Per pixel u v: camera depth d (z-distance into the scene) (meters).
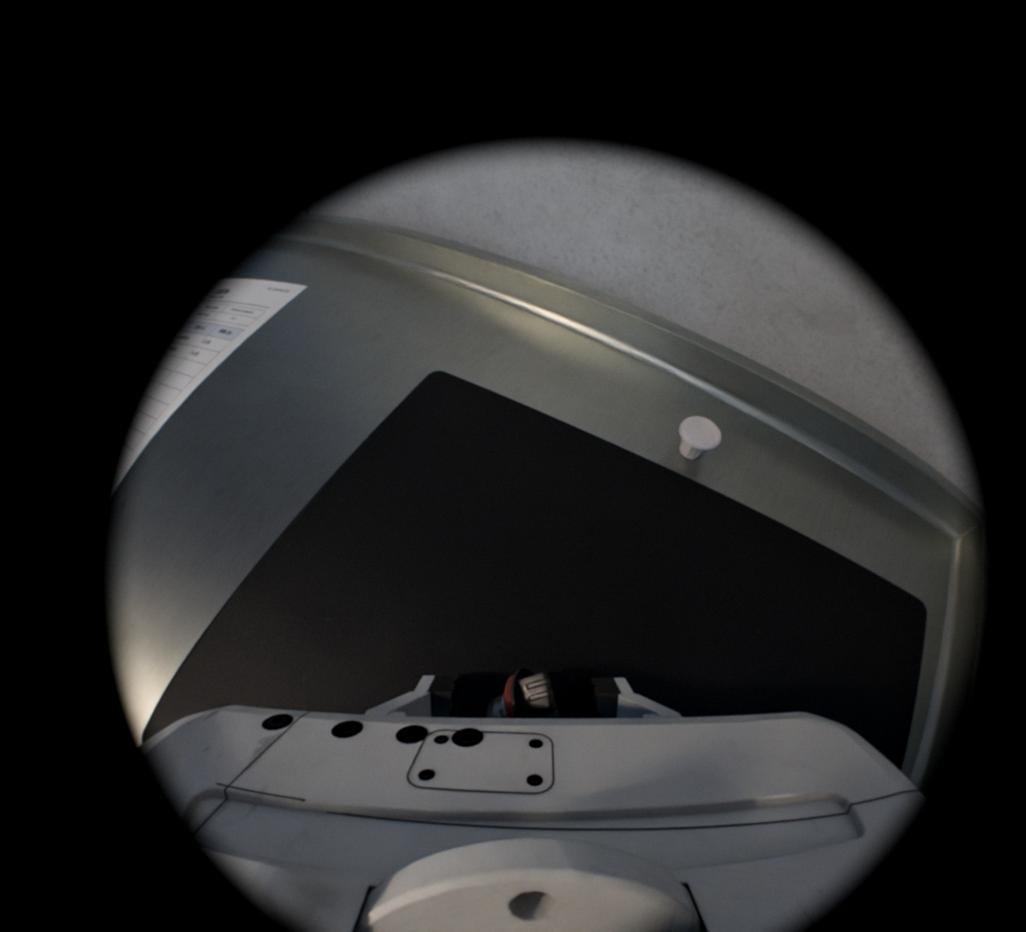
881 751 0.167
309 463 0.215
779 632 0.188
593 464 0.221
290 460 0.215
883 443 0.213
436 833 0.071
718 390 0.251
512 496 0.210
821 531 0.216
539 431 0.228
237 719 0.098
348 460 0.214
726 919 0.051
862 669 0.183
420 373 0.246
